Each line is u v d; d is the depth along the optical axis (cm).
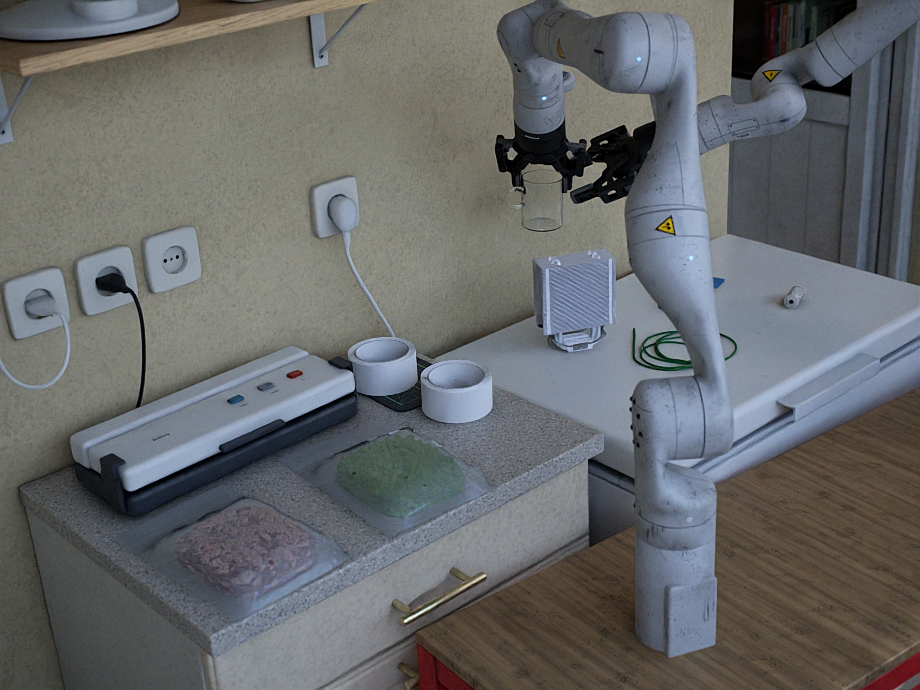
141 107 176.9
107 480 169.4
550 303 210.7
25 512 182.2
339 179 201.0
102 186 176.4
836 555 174.7
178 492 173.3
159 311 187.5
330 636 162.7
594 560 176.7
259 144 190.9
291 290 202.0
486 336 222.7
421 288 219.7
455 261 223.1
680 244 148.8
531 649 160.6
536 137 197.0
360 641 166.5
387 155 207.1
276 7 156.6
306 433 186.0
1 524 180.3
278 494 174.2
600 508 195.9
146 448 172.0
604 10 230.2
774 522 182.5
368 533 164.6
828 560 173.8
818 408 210.0
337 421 189.6
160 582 157.5
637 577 158.1
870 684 154.6
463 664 158.7
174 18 153.6
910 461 195.1
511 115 222.4
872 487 189.2
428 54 206.9
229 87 185.0
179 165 183.2
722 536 180.2
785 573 171.7
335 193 200.6
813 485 190.6
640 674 155.3
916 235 343.3
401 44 202.9
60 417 181.7
